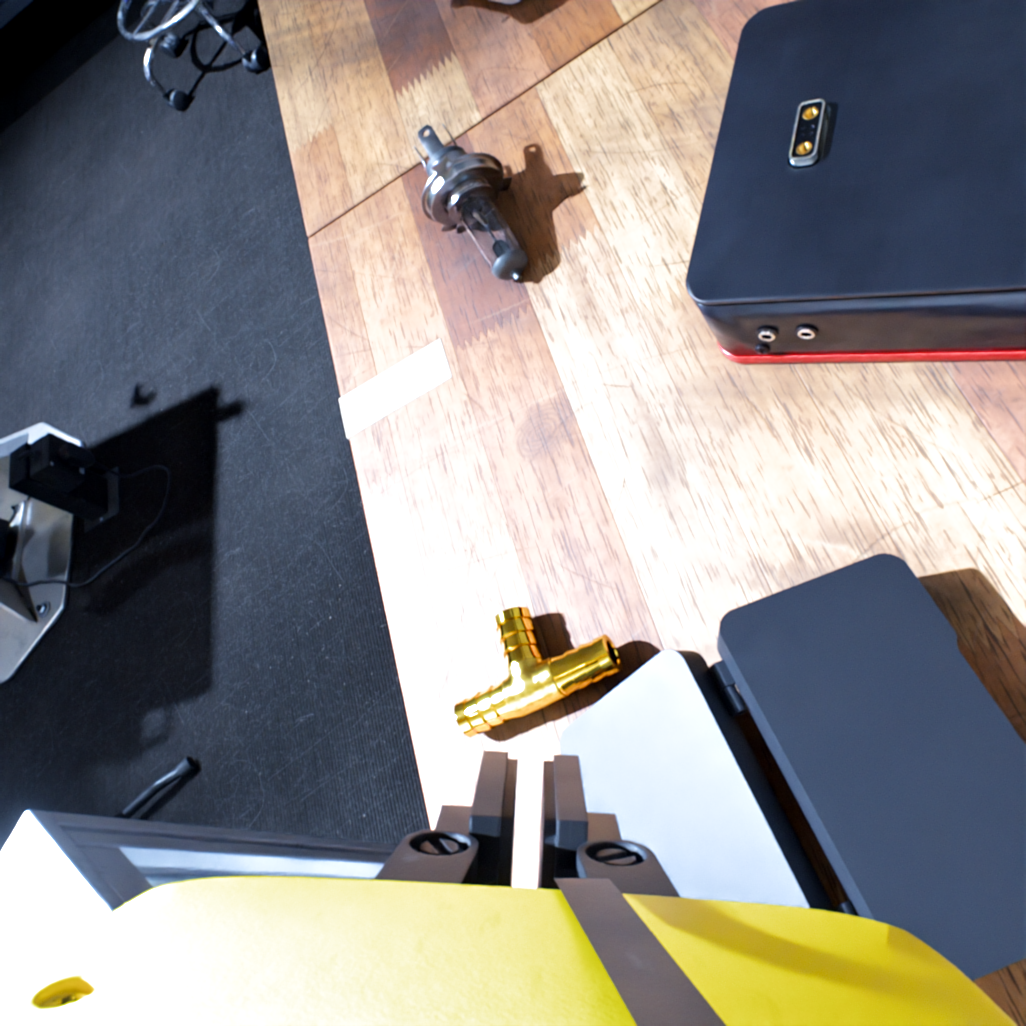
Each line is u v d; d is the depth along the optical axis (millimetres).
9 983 558
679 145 403
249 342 1882
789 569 308
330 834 1342
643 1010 72
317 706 1443
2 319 2432
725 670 273
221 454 1789
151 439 1916
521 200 438
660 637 321
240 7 2458
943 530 289
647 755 278
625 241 397
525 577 356
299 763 1418
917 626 262
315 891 106
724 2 423
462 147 473
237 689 1537
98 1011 78
